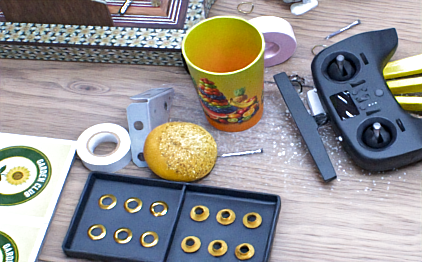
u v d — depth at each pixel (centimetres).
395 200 89.1
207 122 94.9
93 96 97.1
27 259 85.1
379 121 89.3
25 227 87.1
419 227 87.3
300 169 91.3
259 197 88.4
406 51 100.1
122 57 98.4
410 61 97.6
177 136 88.4
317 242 86.5
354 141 88.3
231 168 91.5
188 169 88.0
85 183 88.8
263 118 95.1
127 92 97.4
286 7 104.2
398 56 99.7
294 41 95.8
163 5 99.3
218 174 91.1
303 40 101.3
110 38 97.0
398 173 90.9
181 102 96.5
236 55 92.1
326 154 89.1
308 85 97.6
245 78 84.9
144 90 97.5
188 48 86.7
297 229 87.4
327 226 87.5
